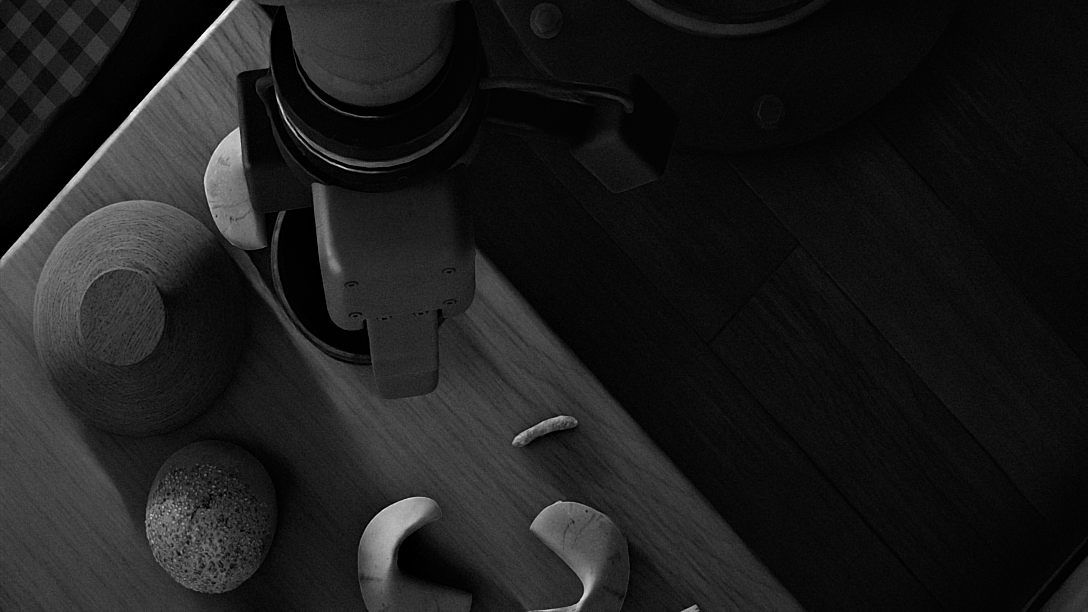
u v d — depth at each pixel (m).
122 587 1.190
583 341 1.712
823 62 1.668
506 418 1.192
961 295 1.713
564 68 1.668
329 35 0.588
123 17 1.711
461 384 1.192
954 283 1.713
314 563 1.191
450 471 1.191
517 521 1.191
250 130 0.672
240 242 1.175
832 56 1.668
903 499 1.711
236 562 1.161
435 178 0.657
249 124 0.673
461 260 0.654
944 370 1.712
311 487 1.191
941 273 1.713
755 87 1.668
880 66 1.668
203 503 1.156
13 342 1.192
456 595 1.170
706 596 1.191
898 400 1.712
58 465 1.191
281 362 1.192
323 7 0.573
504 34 1.715
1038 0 1.716
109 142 1.194
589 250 1.713
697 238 1.714
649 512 1.191
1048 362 1.712
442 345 1.192
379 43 0.589
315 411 1.192
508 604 1.190
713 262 1.713
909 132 1.714
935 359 1.712
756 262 1.713
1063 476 1.711
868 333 1.713
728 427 1.712
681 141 1.667
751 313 1.713
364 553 1.171
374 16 0.575
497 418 1.192
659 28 1.668
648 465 1.191
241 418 1.192
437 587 1.172
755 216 1.714
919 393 1.712
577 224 1.714
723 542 1.191
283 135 0.660
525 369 1.192
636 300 1.713
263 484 1.170
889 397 1.712
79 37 1.711
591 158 0.672
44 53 1.711
